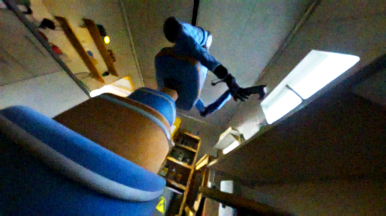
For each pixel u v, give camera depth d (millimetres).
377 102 133
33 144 84
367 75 153
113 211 82
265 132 347
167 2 1279
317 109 226
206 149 2393
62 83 810
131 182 101
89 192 77
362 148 257
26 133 89
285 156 414
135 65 2209
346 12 607
